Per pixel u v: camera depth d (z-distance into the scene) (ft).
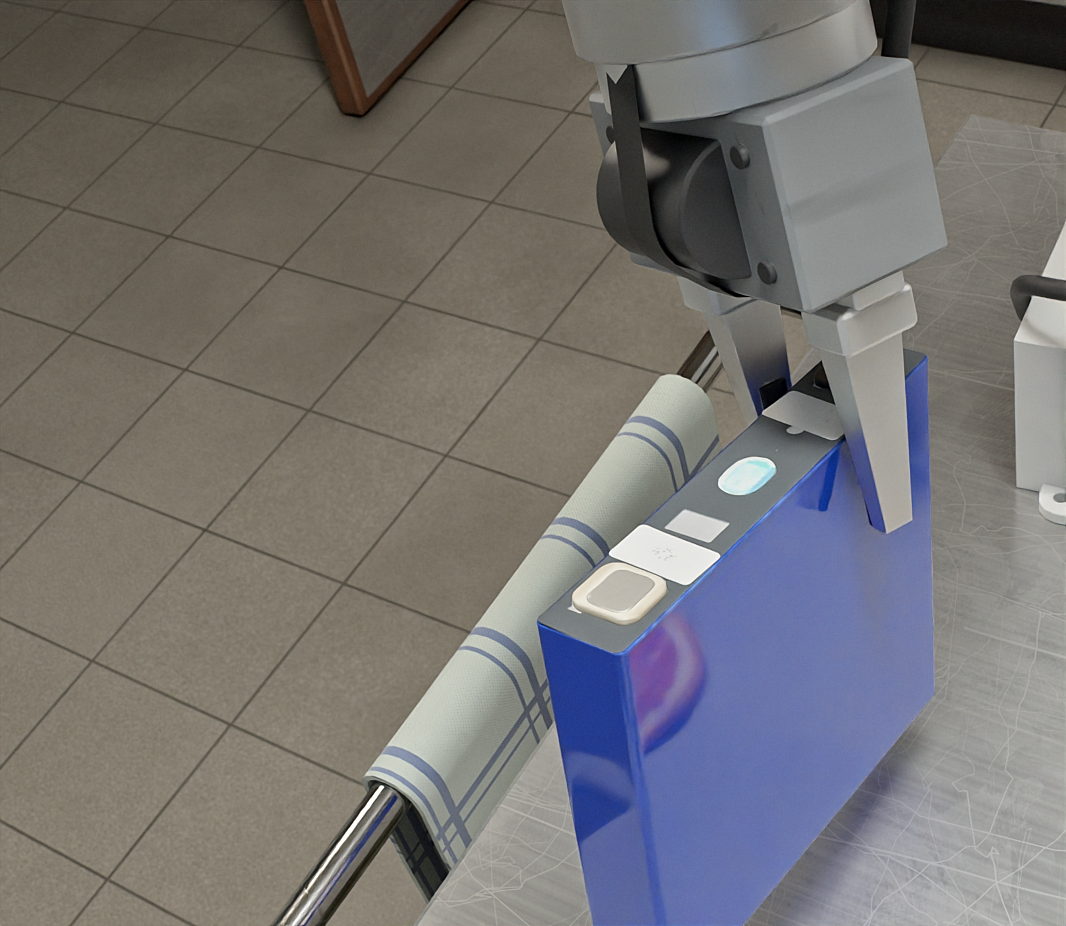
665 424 2.452
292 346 7.263
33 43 9.381
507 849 1.984
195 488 6.814
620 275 7.156
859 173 1.405
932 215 1.450
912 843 1.888
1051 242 2.468
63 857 5.766
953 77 7.605
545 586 2.297
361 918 5.397
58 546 6.750
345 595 6.295
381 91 8.280
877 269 1.437
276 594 6.363
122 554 6.653
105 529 6.761
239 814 5.747
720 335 1.656
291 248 7.706
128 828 5.794
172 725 6.051
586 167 7.677
